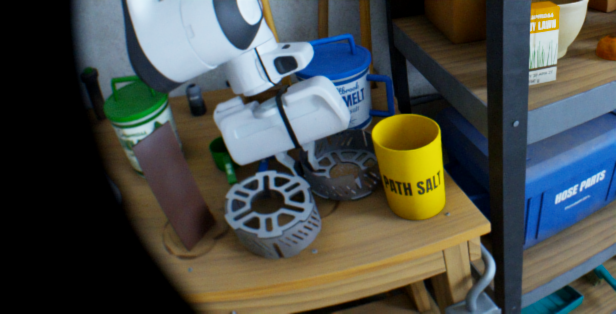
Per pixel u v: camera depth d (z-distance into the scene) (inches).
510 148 20.01
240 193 15.27
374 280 15.94
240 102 17.59
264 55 16.68
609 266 44.40
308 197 15.73
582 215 33.05
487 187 26.64
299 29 31.50
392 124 18.83
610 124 32.16
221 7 12.74
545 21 22.54
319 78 19.33
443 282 19.92
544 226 29.99
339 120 18.85
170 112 17.13
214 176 17.14
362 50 26.23
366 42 32.29
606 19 35.50
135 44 10.83
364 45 32.30
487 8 18.94
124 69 21.28
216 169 17.78
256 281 11.35
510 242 22.02
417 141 19.49
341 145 22.29
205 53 12.62
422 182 16.89
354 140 22.37
